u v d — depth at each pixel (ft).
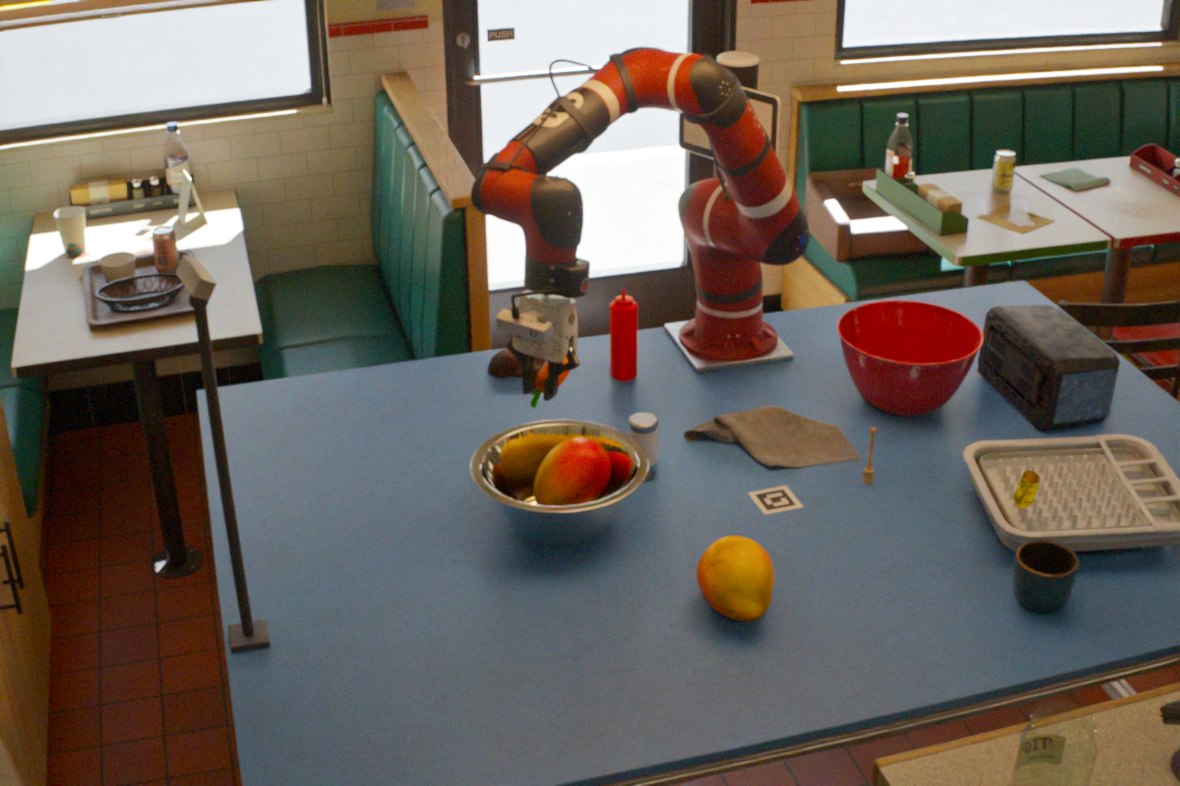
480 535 8.219
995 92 16.237
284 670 7.171
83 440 15.096
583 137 8.121
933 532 8.218
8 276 14.314
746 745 6.700
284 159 14.618
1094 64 16.796
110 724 11.207
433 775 6.527
